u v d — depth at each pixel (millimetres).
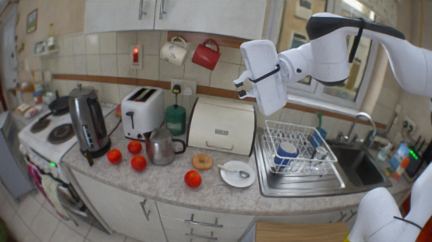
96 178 516
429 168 103
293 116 964
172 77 914
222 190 569
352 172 915
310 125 983
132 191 513
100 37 808
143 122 691
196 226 636
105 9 484
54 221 783
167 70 896
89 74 934
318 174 644
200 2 476
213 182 598
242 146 741
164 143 597
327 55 295
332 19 246
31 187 834
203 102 827
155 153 596
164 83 935
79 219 945
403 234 88
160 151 597
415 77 140
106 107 966
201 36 605
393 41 162
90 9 478
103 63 893
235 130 741
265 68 376
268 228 513
